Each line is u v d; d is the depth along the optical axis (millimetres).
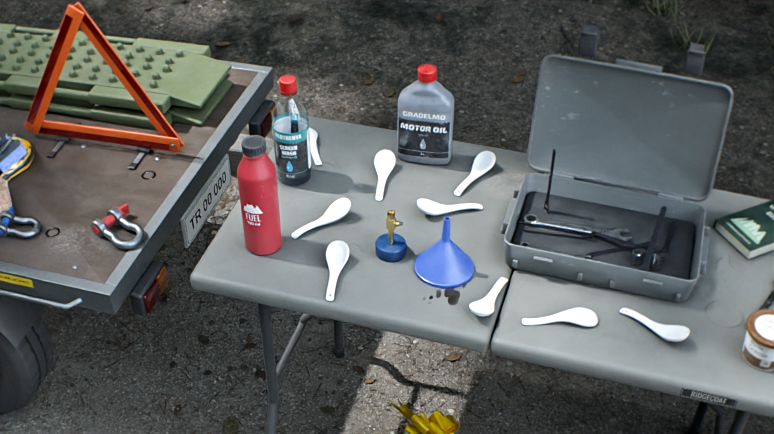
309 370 2804
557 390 2708
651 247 1875
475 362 2794
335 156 2229
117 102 2547
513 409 2670
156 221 2306
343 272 1963
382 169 2177
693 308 1849
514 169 2167
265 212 1928
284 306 1945
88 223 2317
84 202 2373
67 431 2693
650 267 1889
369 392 2737
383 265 1971
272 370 2247
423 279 1928
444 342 1862
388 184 2149
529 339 1815
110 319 2984
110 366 2852
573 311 1823
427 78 2044
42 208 2366
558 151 2023
